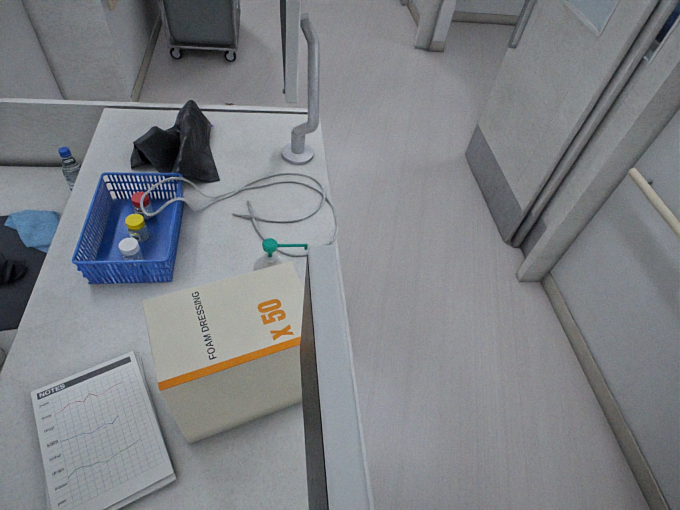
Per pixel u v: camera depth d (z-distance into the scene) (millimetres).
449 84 3909
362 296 2366
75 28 2359
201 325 698
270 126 1483
